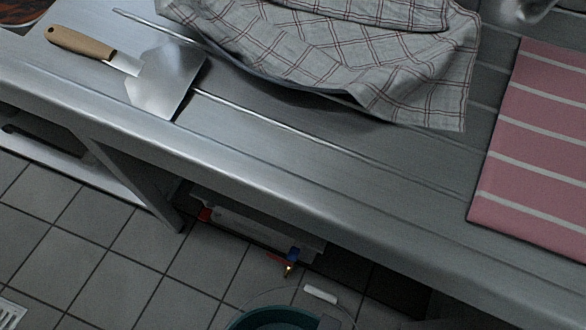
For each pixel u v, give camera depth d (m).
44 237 1.291
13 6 0.945
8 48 0.542
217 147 0.466
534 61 0.564
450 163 0.502
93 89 0.494
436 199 0.481
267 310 1.013
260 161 0.461
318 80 0.522
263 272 1.272
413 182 0.489
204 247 1.296
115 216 1.327
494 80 0.557
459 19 0.554
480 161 0.505
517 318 0.444
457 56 0.521
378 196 0.479
